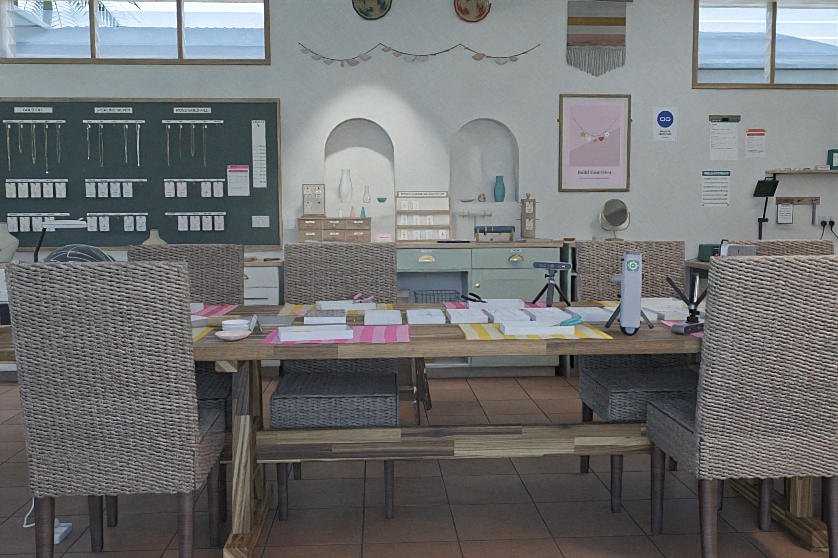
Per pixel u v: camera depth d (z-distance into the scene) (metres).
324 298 3.230
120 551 2.597
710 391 2.234
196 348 2.182
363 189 5.690
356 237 5.416
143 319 2.066
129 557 2.551
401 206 5.527
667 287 3.305
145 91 5.404
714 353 2.200
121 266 2.029
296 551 2.590
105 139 5.393
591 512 2.913
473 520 2.843
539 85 5.562
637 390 2.863
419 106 5.525
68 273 2.020
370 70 5.483
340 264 3.245
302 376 3.139
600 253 3.297
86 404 2.116
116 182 5.422
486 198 5.749
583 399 3.215
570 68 5.565
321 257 3.240
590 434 2.768
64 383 2.092
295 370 3.188
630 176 5.658
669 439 2.492
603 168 5.627
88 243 5.446
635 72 5.595
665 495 3.084
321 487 3.194
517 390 4.919
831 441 2.293
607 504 2.992
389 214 5.578
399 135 5.534
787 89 5.672
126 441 2.162
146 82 5.400
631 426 2.775
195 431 2.189
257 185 5.476
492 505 2.988
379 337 2.330
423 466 3.452
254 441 2.662
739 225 5.737
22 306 2.045
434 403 4.595
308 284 3.226
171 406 2.145
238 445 2.561
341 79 5.477
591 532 2.731
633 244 3.316
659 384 2.948
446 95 5.529
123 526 2.805
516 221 5.636
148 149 5.416
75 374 2.085
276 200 5.498
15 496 3.110
